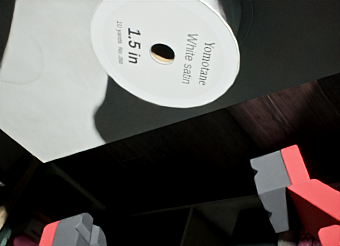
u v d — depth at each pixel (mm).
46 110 393
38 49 337
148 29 237
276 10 259
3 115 417
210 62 242
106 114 374
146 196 2258
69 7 299
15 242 2071
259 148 1746
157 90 270
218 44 232
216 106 330
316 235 129
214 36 229
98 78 343
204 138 1789
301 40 269
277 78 295
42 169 2041
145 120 365
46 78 360
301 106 1522
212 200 2029
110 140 400
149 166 2048
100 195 2312
